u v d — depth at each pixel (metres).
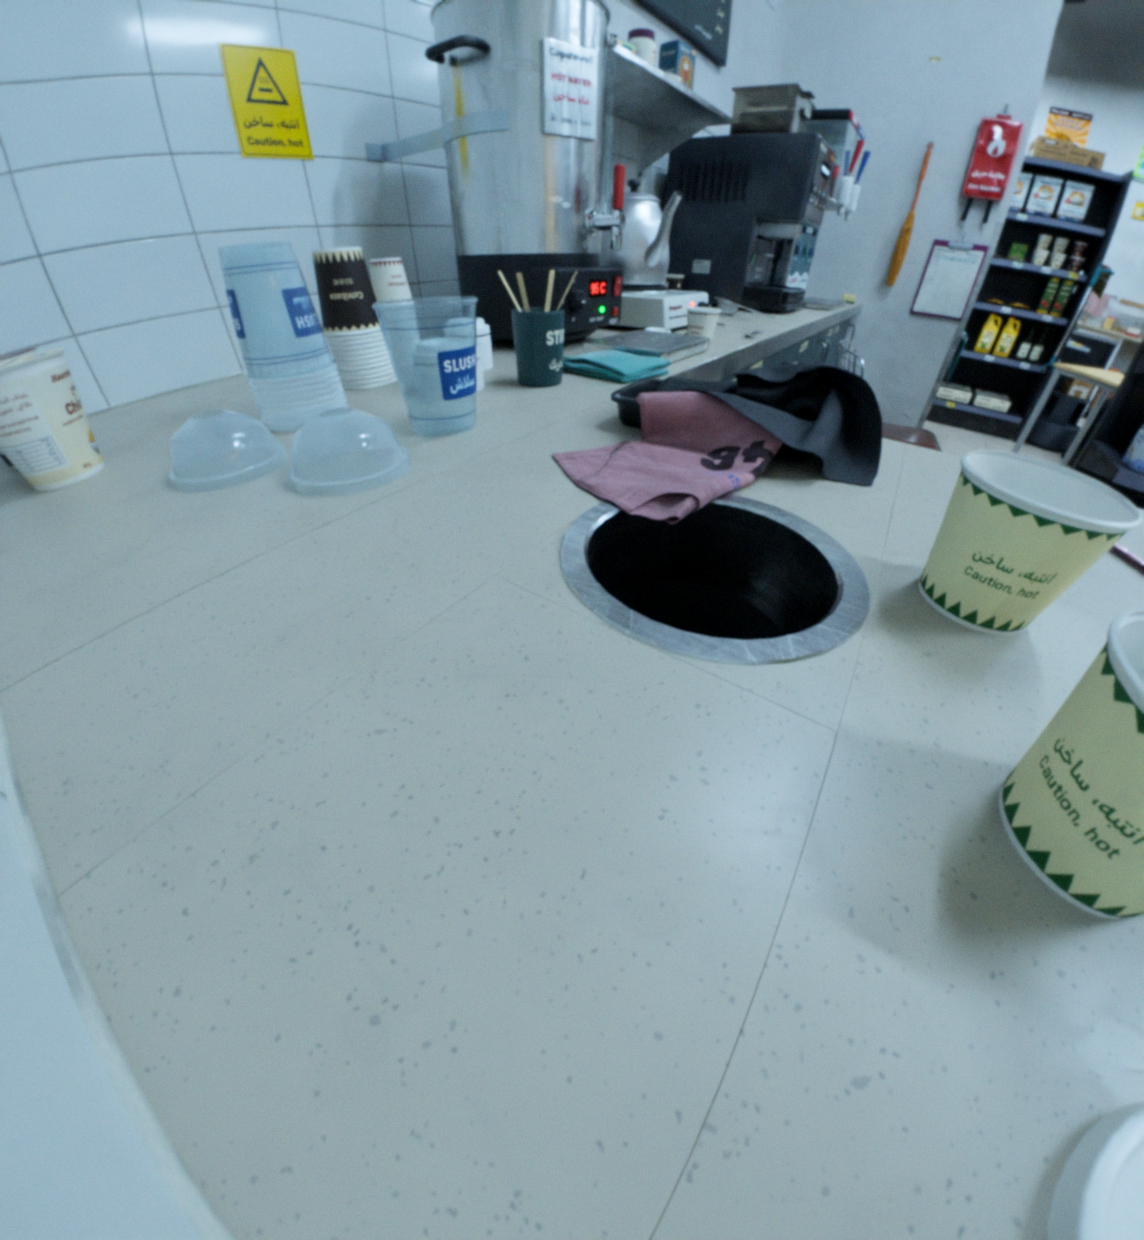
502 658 0.191
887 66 1.477
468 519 0.286
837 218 1.910
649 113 1.040
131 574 0.243
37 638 0.201
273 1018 0.097
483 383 0.552
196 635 0.203
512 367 0.649
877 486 0.330
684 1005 0.101
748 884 0.122
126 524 0.291
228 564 0.249
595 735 0.162
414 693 0.177
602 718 0.167
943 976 0.102
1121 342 3.521
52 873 0.119
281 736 0.160
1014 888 0.117
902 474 0.350
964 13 1.204
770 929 0.113
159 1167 0.071
